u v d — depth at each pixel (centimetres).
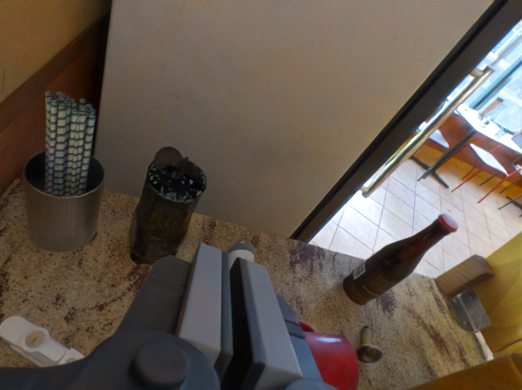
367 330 51.8
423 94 59.2
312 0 47.4
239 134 64.2
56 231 37.4
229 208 80.0
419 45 52.5
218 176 72.2
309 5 47.9
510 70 348.9
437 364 55.6
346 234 219.9
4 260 37.4
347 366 38.7
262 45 51.9
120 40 50.8
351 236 220.9
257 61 53.7
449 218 45.3
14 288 36.0
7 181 43.6
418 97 60.2
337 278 59.2
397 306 61.1
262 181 73.6
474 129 285.7
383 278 51.1
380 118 62.3
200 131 63.4
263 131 63.8
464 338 63.2
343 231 220.7
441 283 71.0
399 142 66.6
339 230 219.5
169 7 47.6
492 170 438.0
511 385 23.2
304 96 58.6
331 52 53.0
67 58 49.3
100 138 64.0
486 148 410.2
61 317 36.1
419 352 55.7
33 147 48.5
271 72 55.2
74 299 37.9
